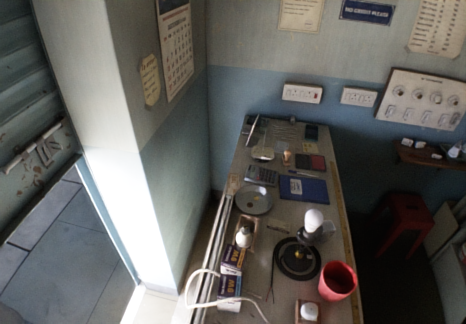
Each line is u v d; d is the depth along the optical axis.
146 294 1.550
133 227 1.101
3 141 0.582
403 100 1.293
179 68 1.018
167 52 0.881
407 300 1.502
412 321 1.389
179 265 1.460
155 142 0.908
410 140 1.408
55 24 0.575
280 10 1.193
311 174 1.169
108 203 1.022
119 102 0.688
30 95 0.644
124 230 1.138
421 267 1.684
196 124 1.408
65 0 0.533
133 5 0.635
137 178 0.879
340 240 0.894
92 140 0.806
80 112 0.741
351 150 1.610
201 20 1.227
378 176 1.692
